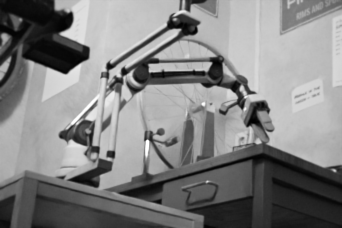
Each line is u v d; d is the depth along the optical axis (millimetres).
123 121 2394
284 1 2689
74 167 1648
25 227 1303
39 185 1351
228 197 1658
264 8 2786
